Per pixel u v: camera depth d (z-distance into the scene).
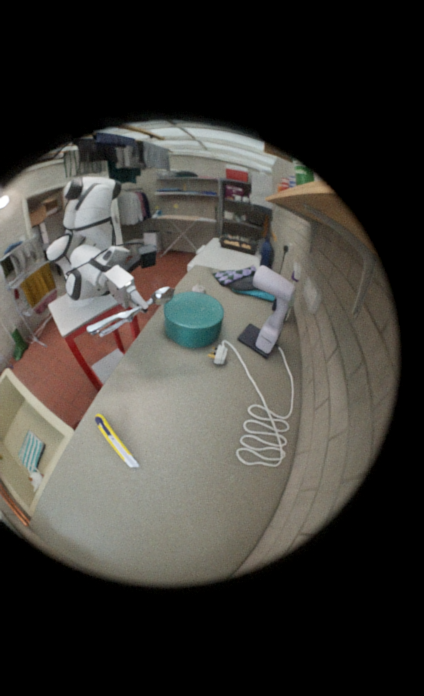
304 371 0.495
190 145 1.042
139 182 2.341
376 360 0.126
